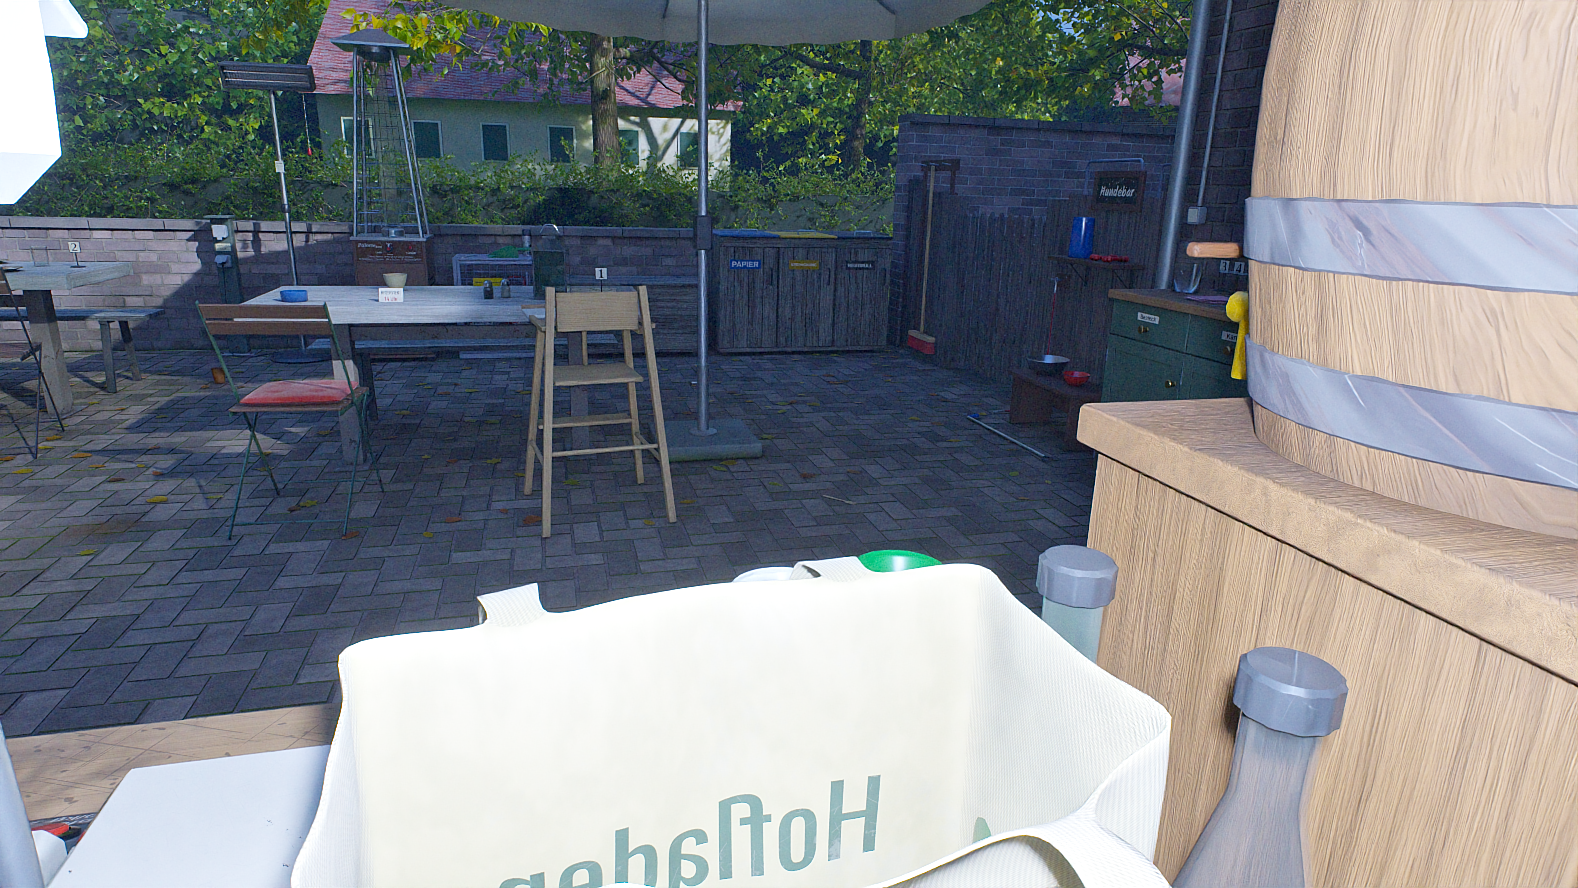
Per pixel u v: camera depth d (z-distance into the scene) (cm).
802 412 526.9
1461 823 33.4
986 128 730.4
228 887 38.5
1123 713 31.5
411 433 459.2
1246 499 41.7
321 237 655.5
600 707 36.1
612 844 37.9
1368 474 39.4
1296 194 40.1
